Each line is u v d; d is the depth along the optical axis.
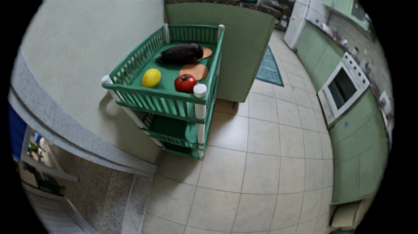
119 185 0.722
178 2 0.435
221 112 1.090
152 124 0.614
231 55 0.662
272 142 0.924
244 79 0.792
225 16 0.467
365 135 0.284
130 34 0.333
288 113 1.080
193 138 0.576
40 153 0.541
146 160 0.661
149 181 0.765
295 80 1.381
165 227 0.577
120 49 0.317
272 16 0.386
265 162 0.837
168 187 0.753
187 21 0.530
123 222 0.544
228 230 0.566
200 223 0.608
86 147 0.236
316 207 0.509
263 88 1.261
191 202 0.698
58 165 0.501
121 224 0.529
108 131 0.345
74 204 0.480
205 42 0.524
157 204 0.676
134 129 0.511
